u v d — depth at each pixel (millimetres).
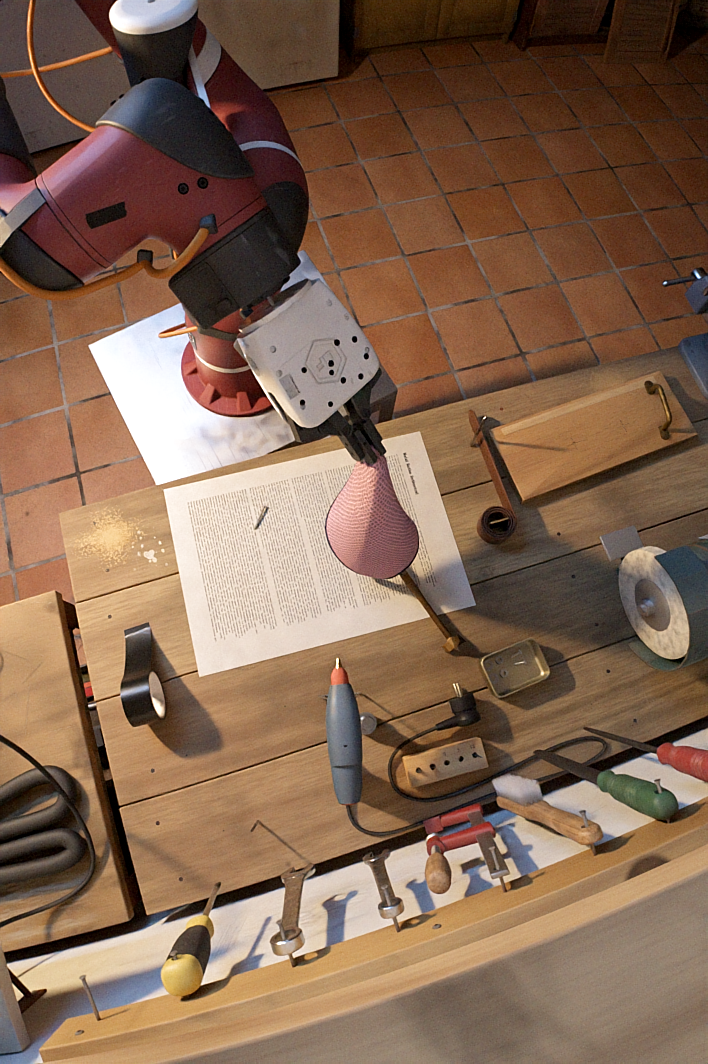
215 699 819
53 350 1960
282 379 493
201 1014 403
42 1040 446
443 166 2248
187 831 770
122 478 1839
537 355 2014
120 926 796
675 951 186
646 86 2473
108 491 1826
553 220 2191
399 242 2130
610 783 562
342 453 927
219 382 973
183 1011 413
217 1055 176
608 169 2288
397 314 2040
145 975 566
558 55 2503
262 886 812
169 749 798
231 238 432
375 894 629
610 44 2414
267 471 914
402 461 927
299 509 899
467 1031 179
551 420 936
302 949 529
